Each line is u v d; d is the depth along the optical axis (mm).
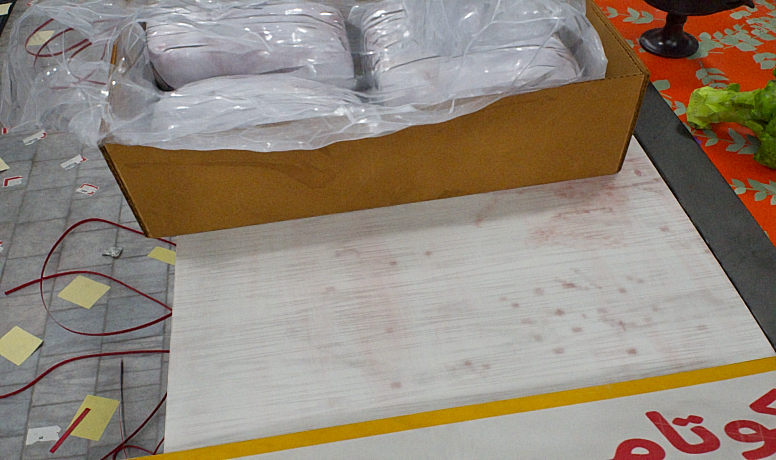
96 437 1565
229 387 694
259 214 834
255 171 777
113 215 2065
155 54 877
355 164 794
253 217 837
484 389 679
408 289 770
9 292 1869
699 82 1012
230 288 782
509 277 775
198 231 841
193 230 838
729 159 894
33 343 1750
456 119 764
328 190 820
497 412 511
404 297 762
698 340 707
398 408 669
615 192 862
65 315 1812
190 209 809
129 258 1942
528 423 493
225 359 717
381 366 702
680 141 924
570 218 835
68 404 1628
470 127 777
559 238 813
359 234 832
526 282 769
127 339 1750
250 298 771
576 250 799
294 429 659
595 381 680
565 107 778
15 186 2176
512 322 733
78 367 1698
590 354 702
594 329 722
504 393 675
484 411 514
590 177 883
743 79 1013
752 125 865
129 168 747
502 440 477
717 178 871
